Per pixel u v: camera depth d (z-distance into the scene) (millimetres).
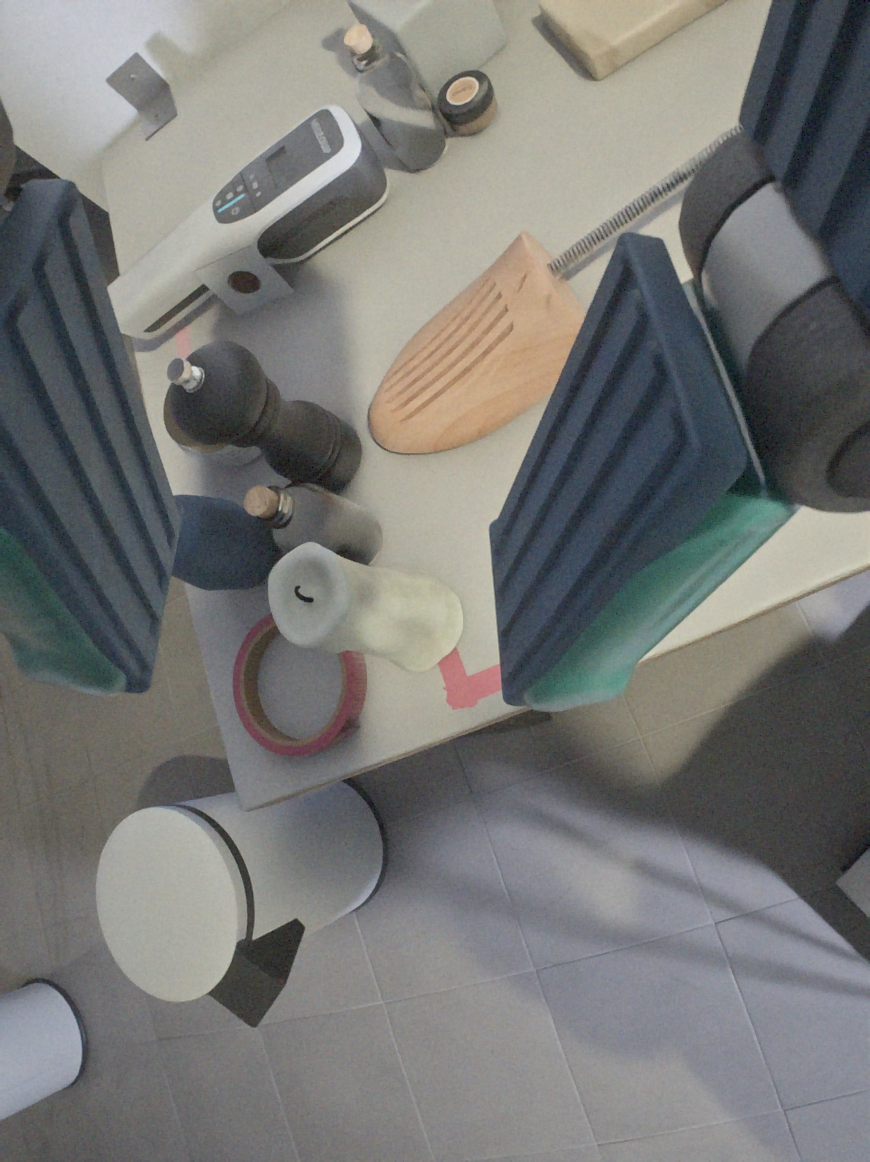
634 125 376
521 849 1082
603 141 383
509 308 328
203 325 499
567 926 1032
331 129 401
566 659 63
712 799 974
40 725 1613
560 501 59
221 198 430
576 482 56
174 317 473
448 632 366
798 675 952
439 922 1120
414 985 1120
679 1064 927
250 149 511
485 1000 1066
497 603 79
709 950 940
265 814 960
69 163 612
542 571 64
